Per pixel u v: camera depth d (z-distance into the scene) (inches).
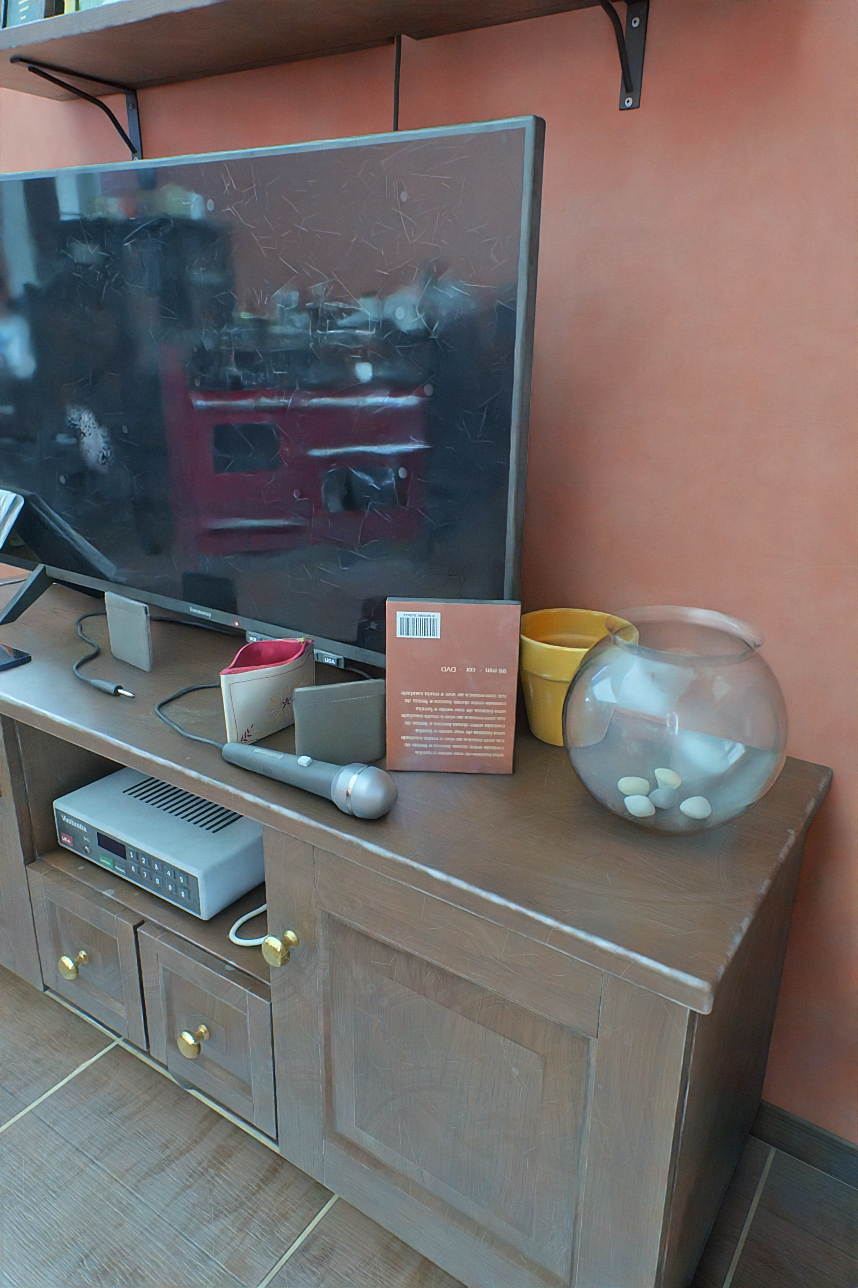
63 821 48.08
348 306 37.18
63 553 53.74
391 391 37.13
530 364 33.98
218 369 42.36
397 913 32.62
